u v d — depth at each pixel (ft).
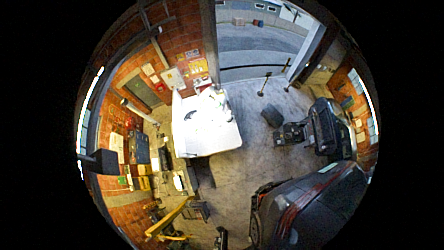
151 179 8.616
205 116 8.345
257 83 12.987
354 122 7.682
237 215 7.964
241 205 8.397
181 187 6.165
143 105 9.736
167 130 7.940
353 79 5.212
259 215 3.076
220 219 7.778
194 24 3.986
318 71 9.928
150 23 2.225
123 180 4.695
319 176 2.215
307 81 12.530
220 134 7.884
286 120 11.311
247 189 8.996
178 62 6.773
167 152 7.354
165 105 12.005
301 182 2.472
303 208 1.372
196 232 6.859
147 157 8.999
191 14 3.088
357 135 6.761
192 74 8.645
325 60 7.389
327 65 8.252
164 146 7.342
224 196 8.772
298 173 9.235
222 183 9.235
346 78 7.198
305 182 2.339
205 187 9.066
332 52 5.311
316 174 2.466
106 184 2.193
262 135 10.760
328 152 6.456
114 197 2.356
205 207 7.850
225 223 7.576
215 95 7.552
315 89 13.382
